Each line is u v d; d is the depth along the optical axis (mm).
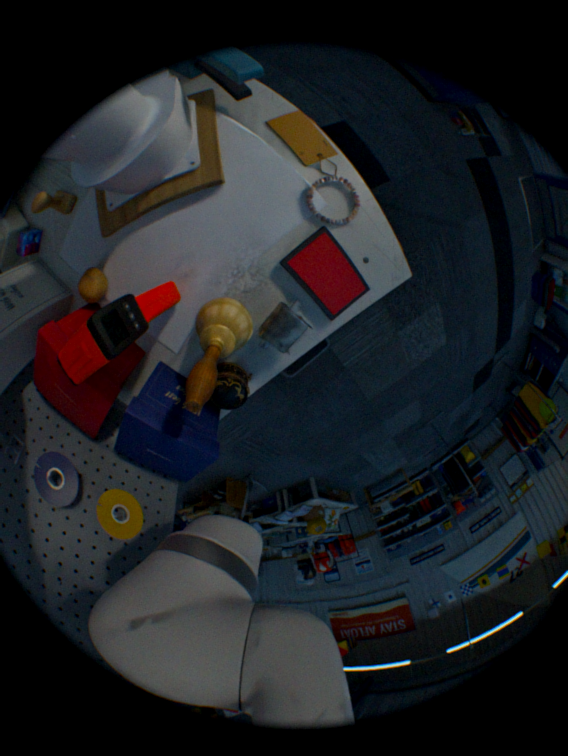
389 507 3798
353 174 144
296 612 52
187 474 260
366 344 1387
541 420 1143
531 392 1384
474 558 1857
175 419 226
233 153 109
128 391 279
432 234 884
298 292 243
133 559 141
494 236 816
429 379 1786
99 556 98
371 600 2610
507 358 1959
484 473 2786
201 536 92
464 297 1224
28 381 111
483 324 1447
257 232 185
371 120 342
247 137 96
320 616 2809
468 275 1089
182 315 229
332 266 216
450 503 3104
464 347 1601
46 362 97
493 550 1638
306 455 2192
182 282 202
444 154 419
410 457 3047
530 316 1488
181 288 206
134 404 180
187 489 2401
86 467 166
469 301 1254
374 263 229
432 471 3919
